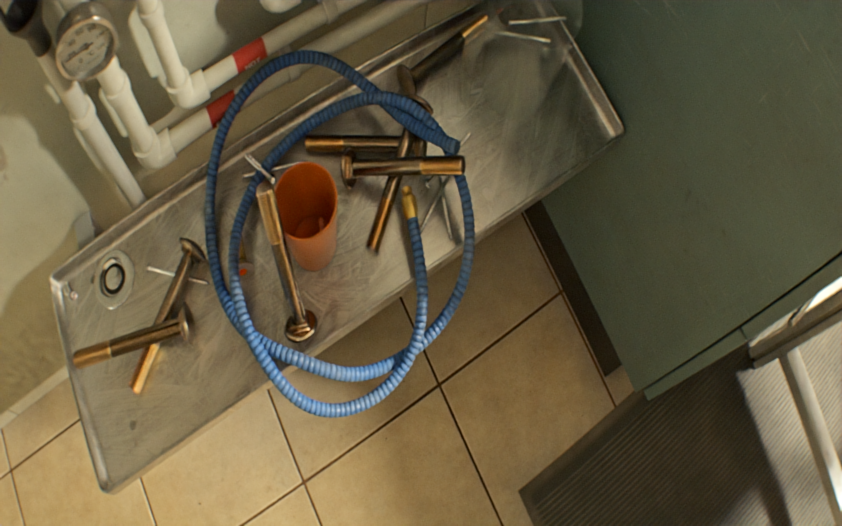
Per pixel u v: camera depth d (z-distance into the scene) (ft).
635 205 2.767
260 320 2.278
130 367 2.174
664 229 2.612
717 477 3.633
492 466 3.559
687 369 2.825
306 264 2.275
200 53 2.166
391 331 3.734
